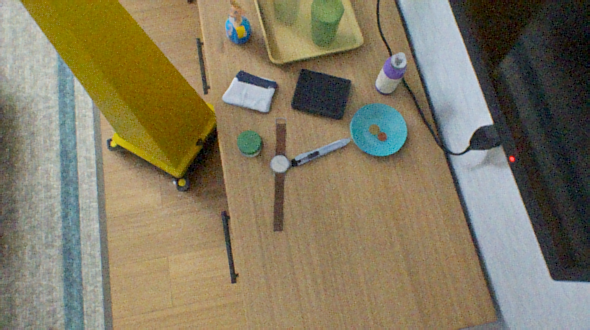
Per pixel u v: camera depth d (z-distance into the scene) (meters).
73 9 0.763
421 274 0.727
